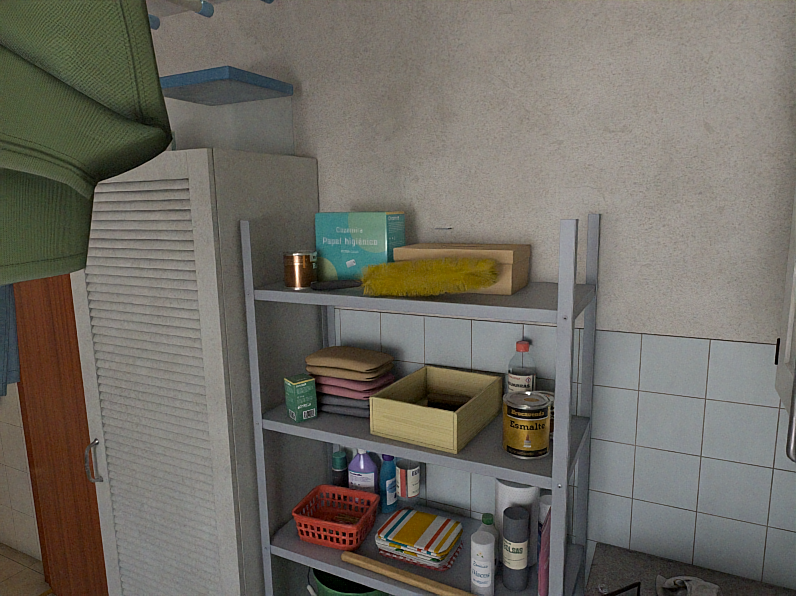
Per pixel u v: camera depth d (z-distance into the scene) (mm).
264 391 1578
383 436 1375
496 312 1154
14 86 380
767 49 1186
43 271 439
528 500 1420
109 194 1536
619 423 1445
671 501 1417
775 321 1259
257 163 1496
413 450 1303
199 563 1612
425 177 1590
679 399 1370
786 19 1163
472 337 1595
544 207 1451
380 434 1379
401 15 1545
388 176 1643
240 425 1497
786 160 1202
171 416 1565
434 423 1291
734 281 1283
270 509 1635
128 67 448
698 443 1366
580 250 1428
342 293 1353
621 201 1365
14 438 2839
